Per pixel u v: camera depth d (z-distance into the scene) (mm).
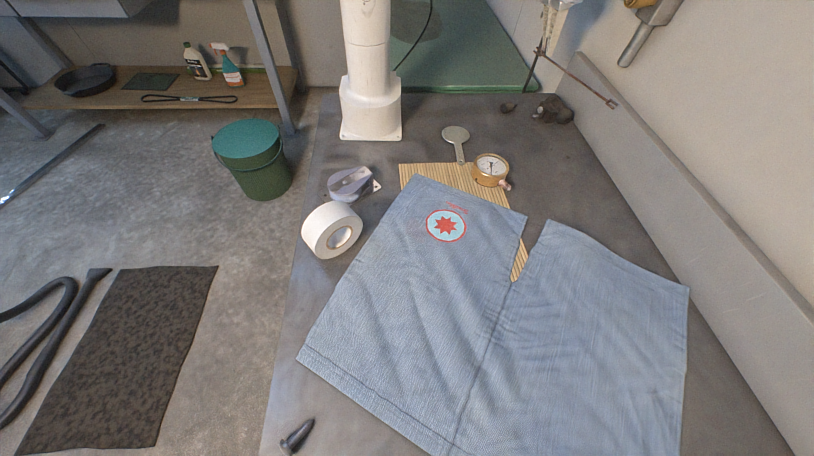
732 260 369
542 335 380
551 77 795
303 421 324
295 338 375
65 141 1913
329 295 410
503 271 434
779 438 327
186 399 1093
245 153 1399
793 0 329
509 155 594
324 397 338
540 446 308
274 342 1220
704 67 420
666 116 478
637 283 430
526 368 357
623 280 432
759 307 344
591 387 348
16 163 1784
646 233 488
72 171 1758
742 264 359
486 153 547
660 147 464
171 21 1954
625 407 338
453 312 395
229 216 1594
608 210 515
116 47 2063
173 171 1780
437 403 333
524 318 392
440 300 405
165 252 1454
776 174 347
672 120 468
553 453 305
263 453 307
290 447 300
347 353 363
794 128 330
